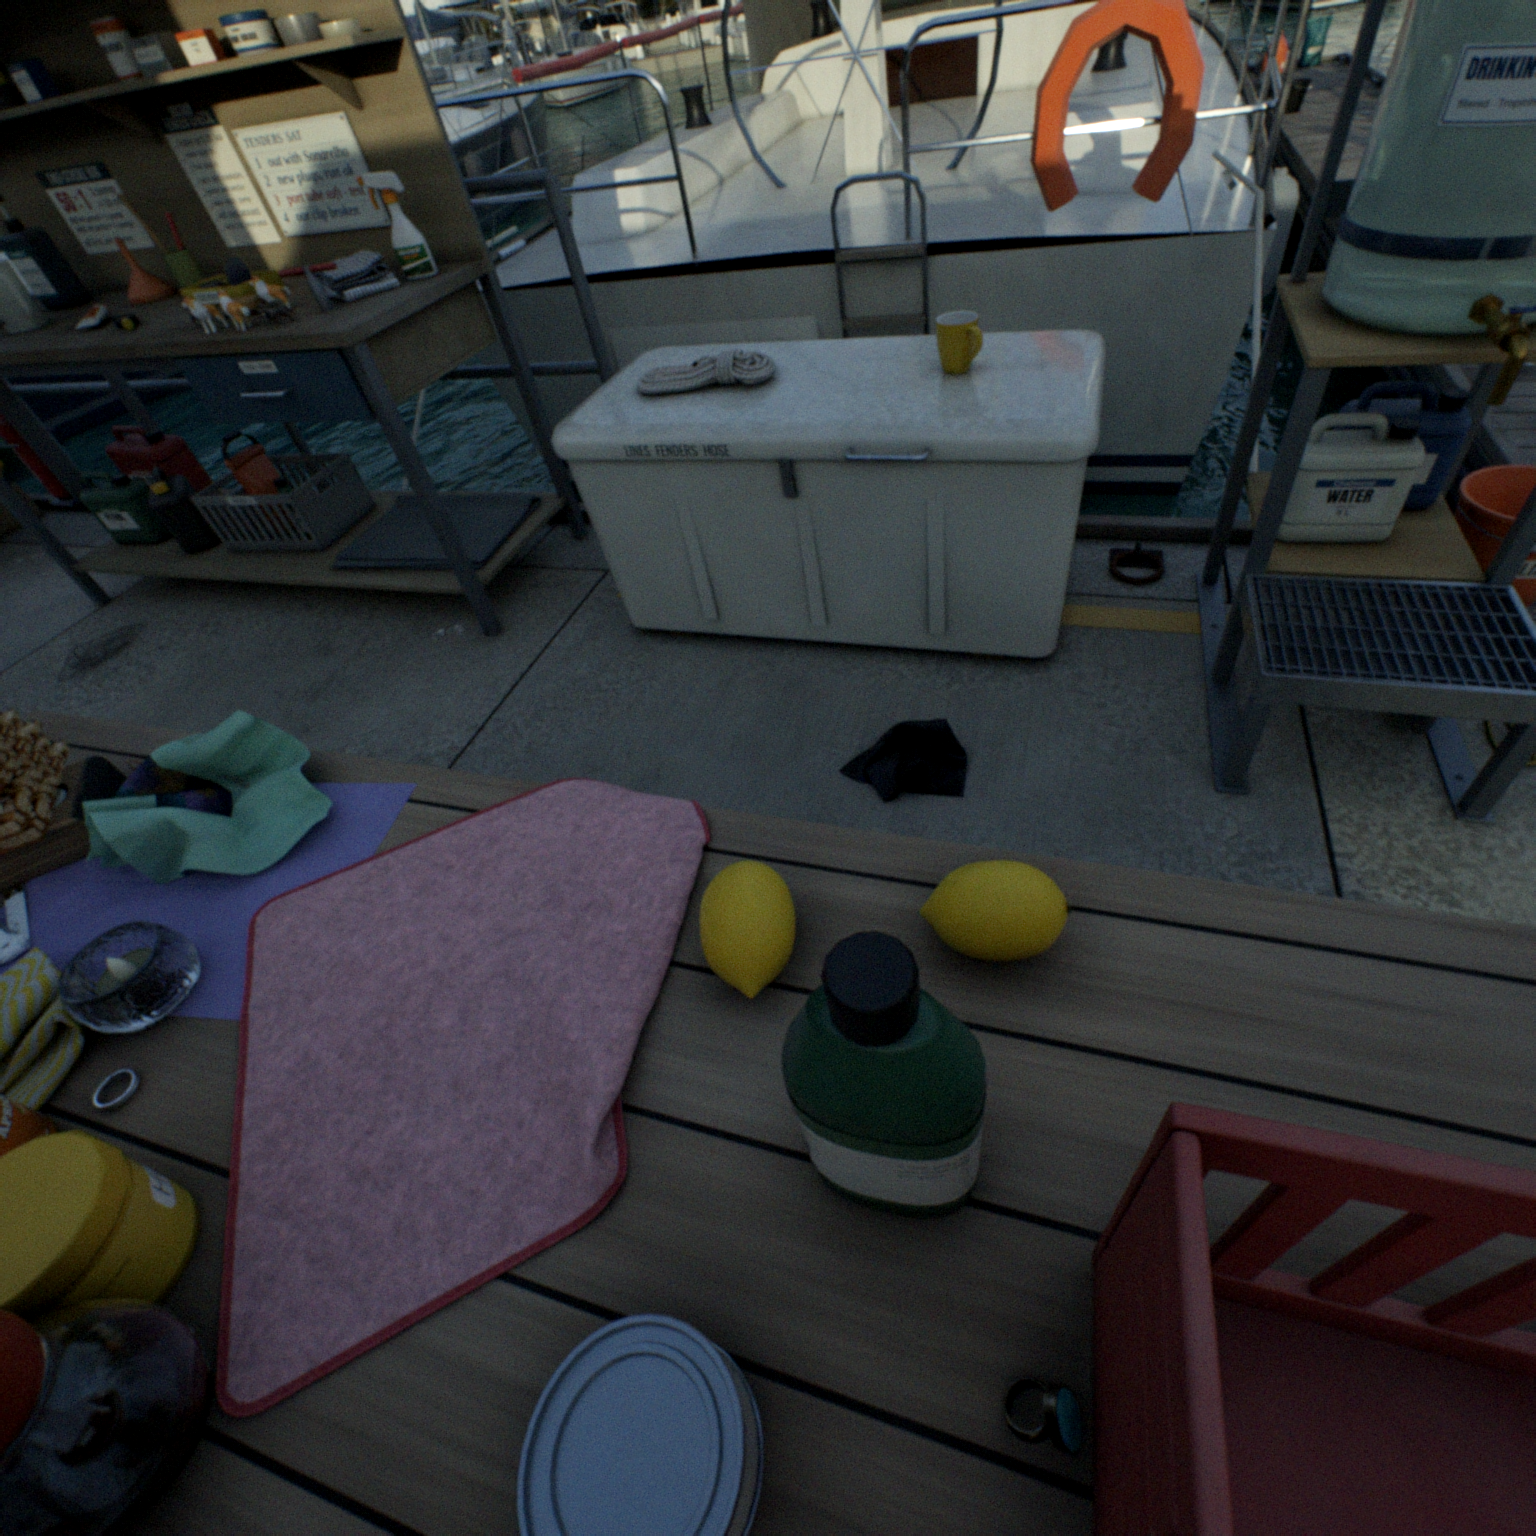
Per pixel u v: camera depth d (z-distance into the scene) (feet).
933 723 5.603
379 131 6.361
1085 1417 1.042
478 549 7.737
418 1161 1.383
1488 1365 1.000
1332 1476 0.957
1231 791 5.153
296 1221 1.345
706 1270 1.220
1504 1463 0.945
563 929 1.701
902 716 6.098
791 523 5.935
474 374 8.181
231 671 7.884
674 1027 1.518
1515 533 4.611
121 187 7.366
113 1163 1.235
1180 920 1.537
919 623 6.294
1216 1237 1.163
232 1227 1.351
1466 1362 1.013
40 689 8.135
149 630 8.733
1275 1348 1.047
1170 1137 0.742
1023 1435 1.007
